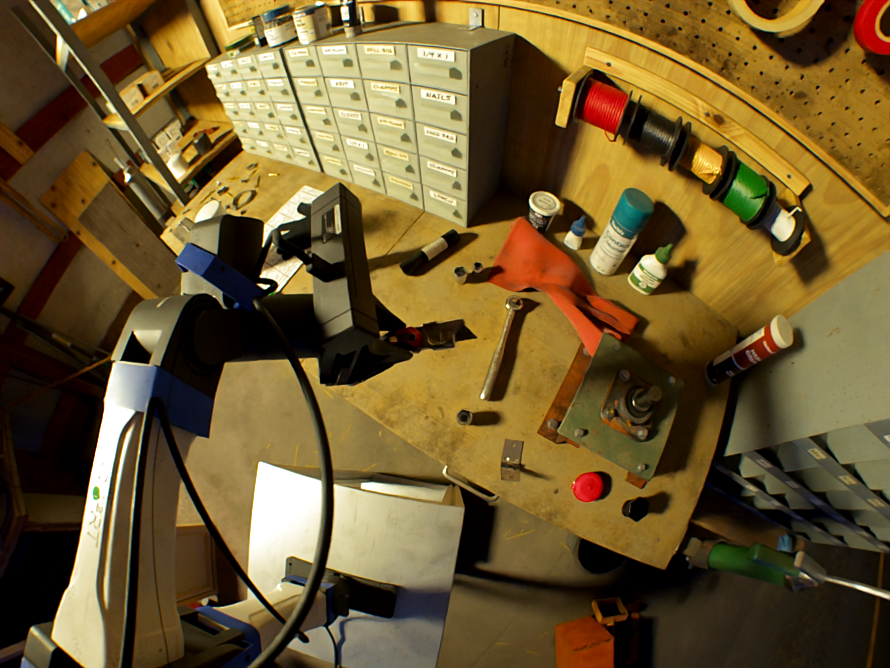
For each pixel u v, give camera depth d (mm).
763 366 484
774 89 177
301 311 255
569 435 462
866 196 158
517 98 502
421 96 434
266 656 68
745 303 513
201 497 1263
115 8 273
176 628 88
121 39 630
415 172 654
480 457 513
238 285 207
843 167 166
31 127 490
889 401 142
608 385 488
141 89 575
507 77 450
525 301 617
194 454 1355
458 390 557
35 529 562
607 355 507
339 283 190
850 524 285
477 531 1227
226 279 203
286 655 926
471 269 648
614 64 322
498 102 482
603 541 440
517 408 541
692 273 578
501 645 981
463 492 1297
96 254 1147
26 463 713
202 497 1264
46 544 778
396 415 544
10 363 742
